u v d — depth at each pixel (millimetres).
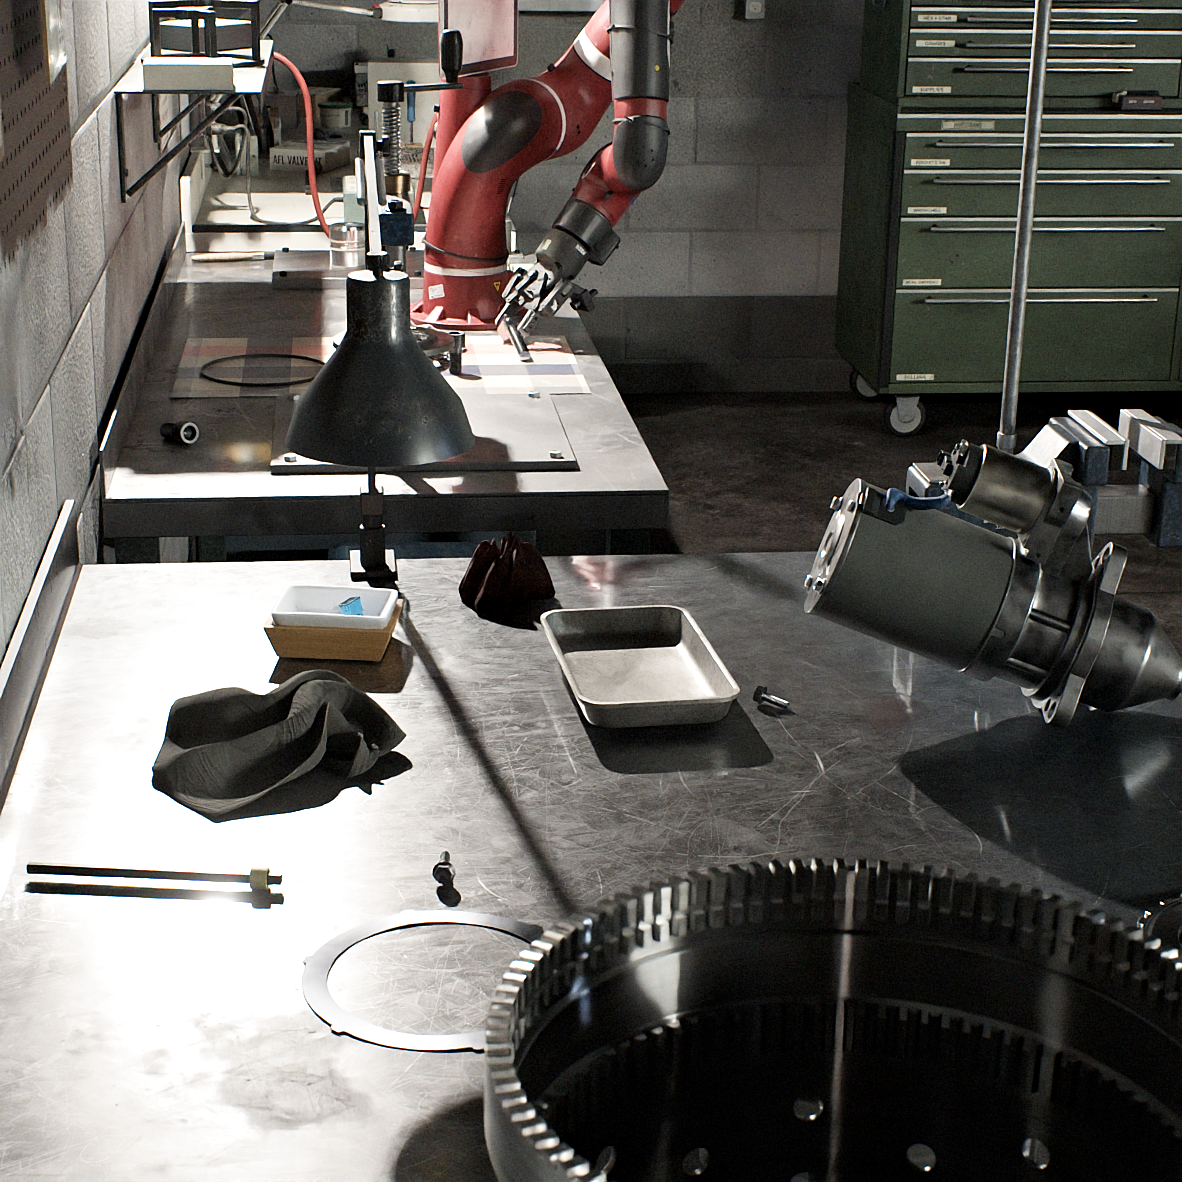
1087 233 6154
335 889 1649
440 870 1650
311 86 6401
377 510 2325
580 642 2129
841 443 6300
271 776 1838
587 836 1743
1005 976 866
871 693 2045
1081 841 1750
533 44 6430
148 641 2143
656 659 2089
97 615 2211
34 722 1945
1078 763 1898
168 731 1910
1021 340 2402
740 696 2032
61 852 1701
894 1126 902
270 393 3081
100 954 1548
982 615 1926
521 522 2661
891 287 6137
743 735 1944
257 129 5207
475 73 3431
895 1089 896
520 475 2716
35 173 1942
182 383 3127
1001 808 1807
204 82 2953
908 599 1926
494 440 2825
